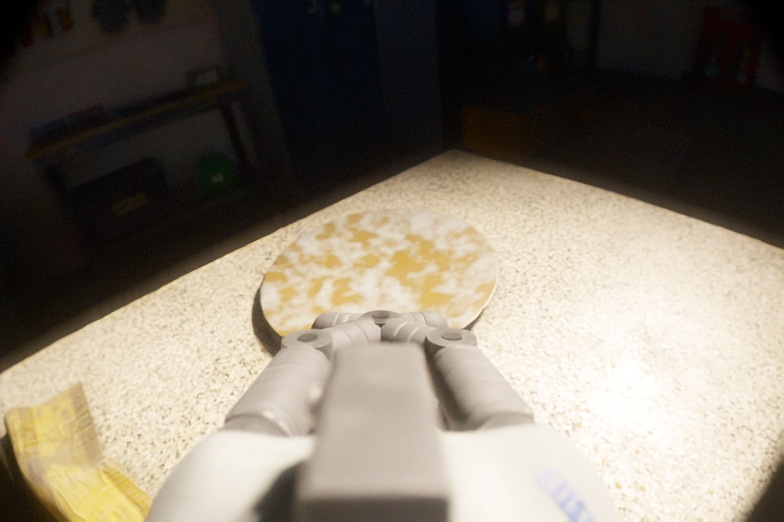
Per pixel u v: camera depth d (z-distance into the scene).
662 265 0.317
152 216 1.585
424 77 1.847
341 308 0.312
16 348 1.019
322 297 0.326
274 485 0.056
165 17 1.540
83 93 1.462
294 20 1.516
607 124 2.719
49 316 1.584
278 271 0.355
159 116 1.424
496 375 0.104
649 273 0.311
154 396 0.265
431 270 0.339
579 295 0.301
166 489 0.063
